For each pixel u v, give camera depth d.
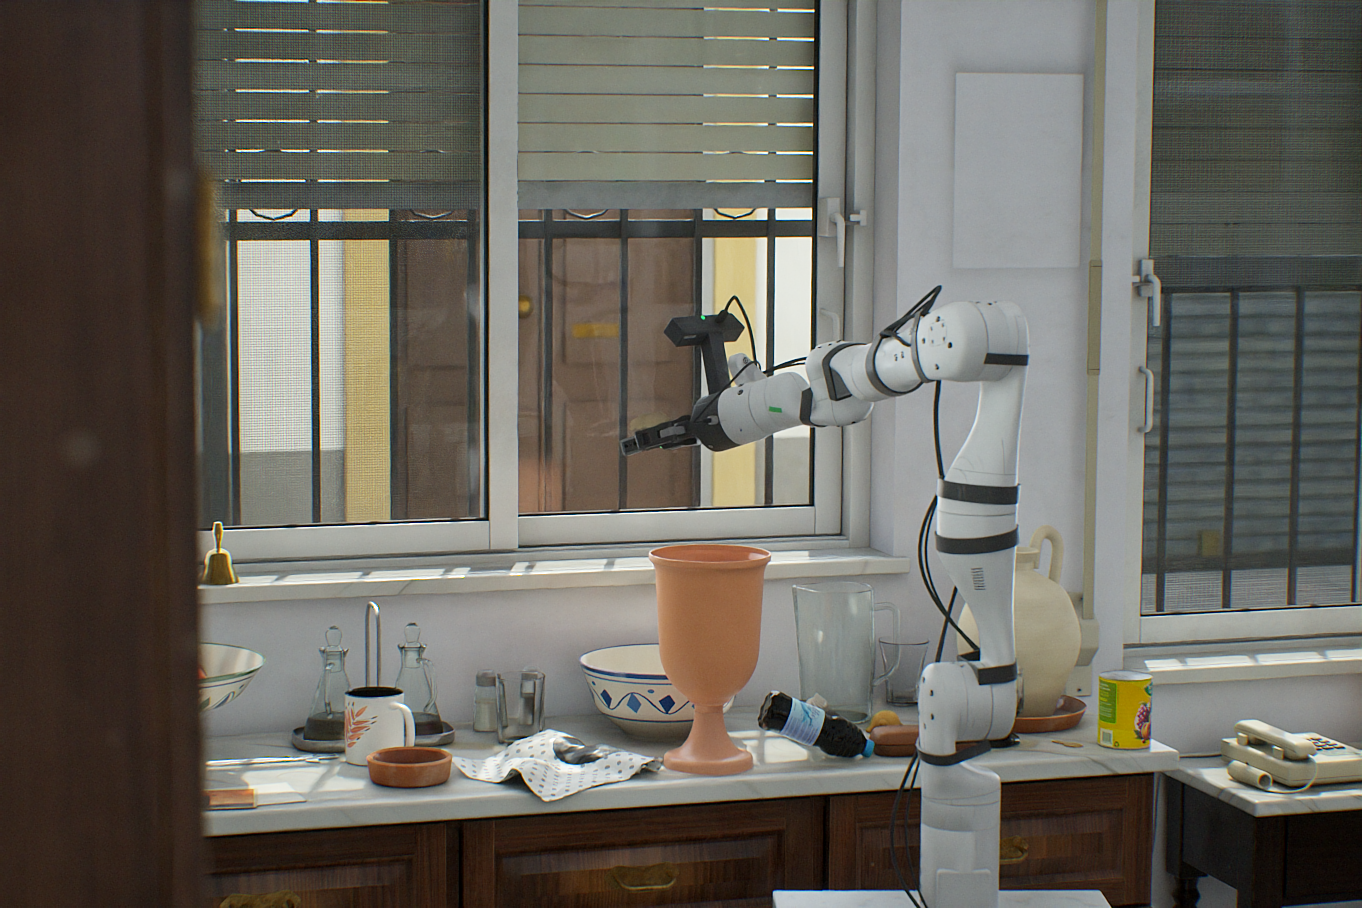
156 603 1.184
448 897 3.810
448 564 4.328
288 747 4.058
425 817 3.747
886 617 4.452
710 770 3.904
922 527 3.348
